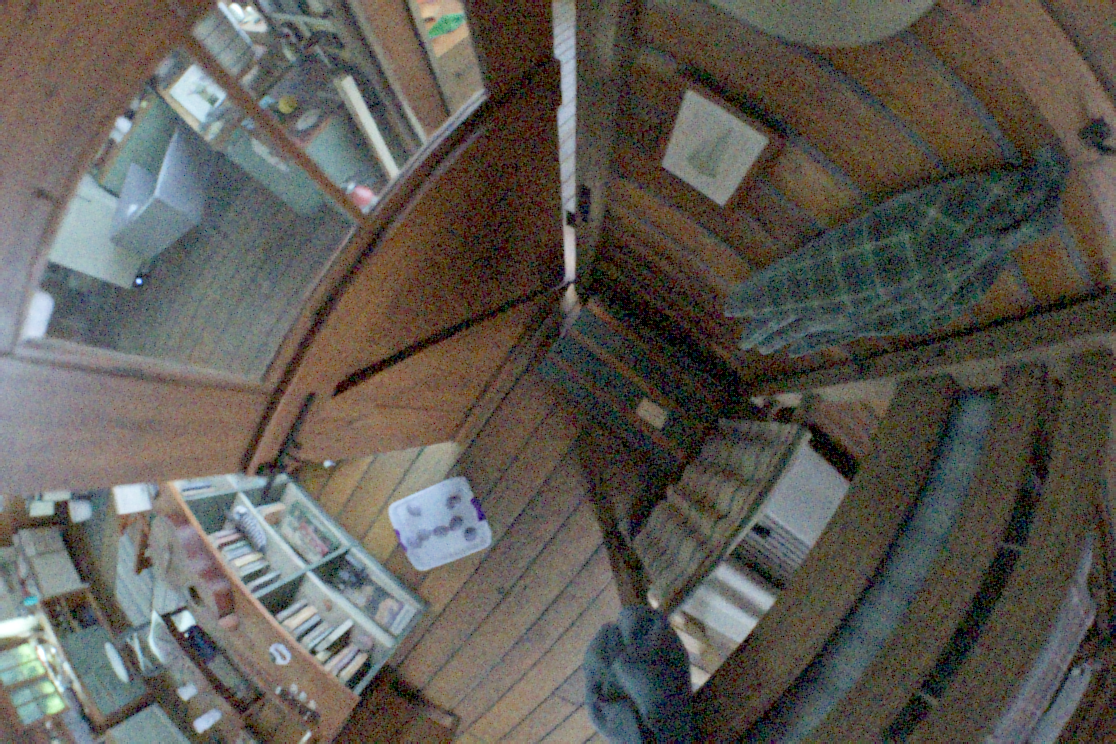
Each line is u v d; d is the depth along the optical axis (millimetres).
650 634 692
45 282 1326
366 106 1072
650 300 1491
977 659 177
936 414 461
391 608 1602
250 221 1940
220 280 1901
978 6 98
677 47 448
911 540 422
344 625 1189
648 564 1164
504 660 1675
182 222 1524
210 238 1939
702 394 1415
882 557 440
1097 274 163
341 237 1908
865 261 437
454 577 1724
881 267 414
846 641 409
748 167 578
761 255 791
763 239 747
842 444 1299
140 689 1349
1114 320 134
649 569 1133
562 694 1651
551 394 1811
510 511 1759
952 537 316
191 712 1519
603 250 1356
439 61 1213
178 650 1193
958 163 281
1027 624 144
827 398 899
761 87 426
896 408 572
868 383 699
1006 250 272
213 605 797
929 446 456
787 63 361
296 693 856
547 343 1835
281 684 858
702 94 489
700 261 1014
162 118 1330
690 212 843
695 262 1033
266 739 1544
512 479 1773
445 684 1655
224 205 1965
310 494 1763
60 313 1456
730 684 494
